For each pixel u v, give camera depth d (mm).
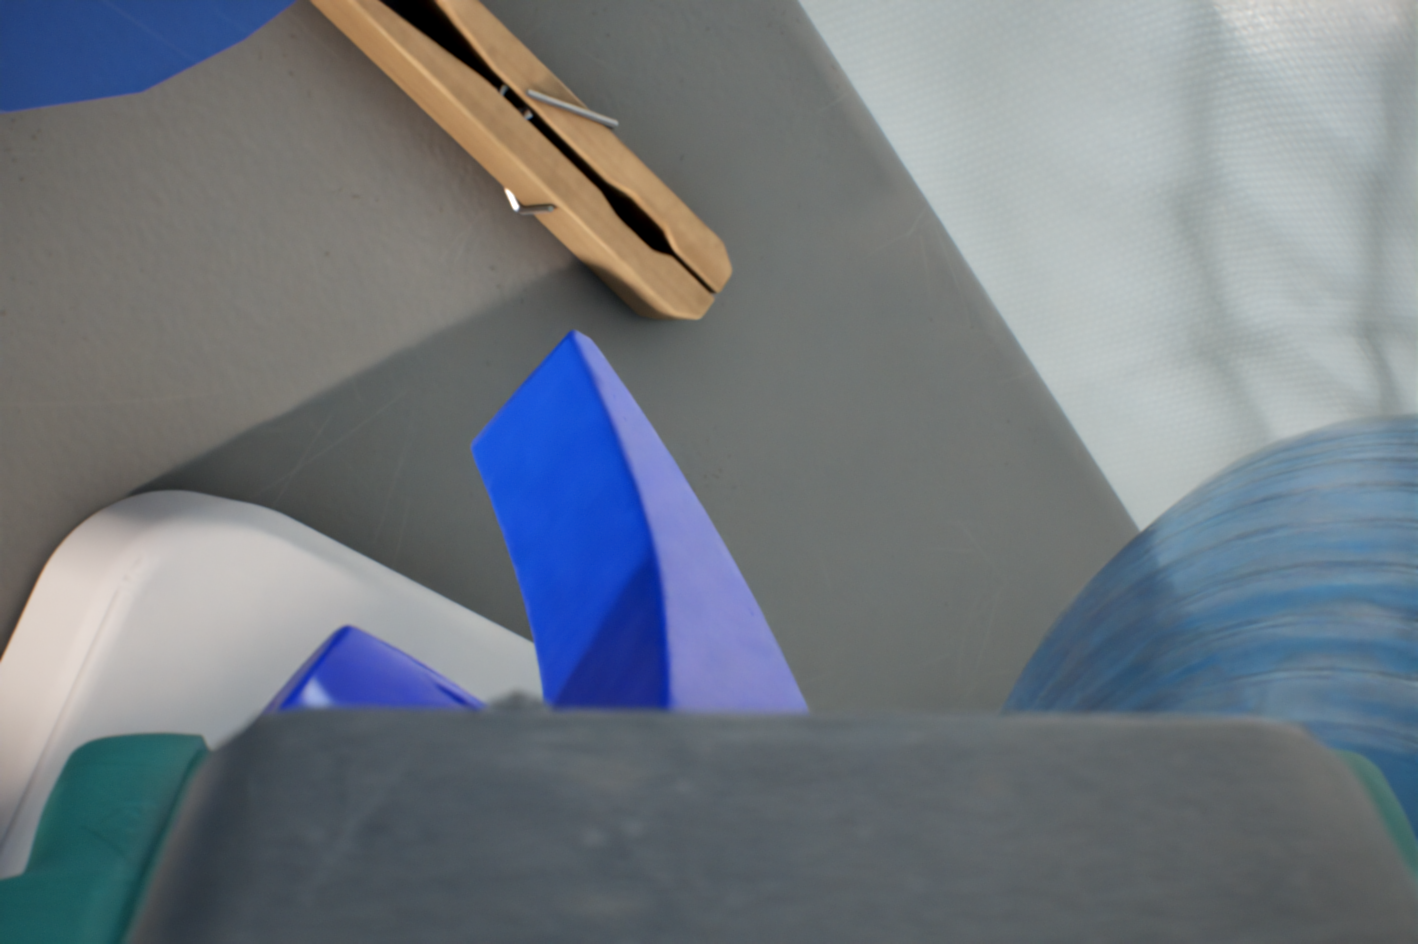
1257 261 584
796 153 476
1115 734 89
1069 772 87
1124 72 559
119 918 155
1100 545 507
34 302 417
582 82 457
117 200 422
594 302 459
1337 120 540
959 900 78
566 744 88
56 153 418
